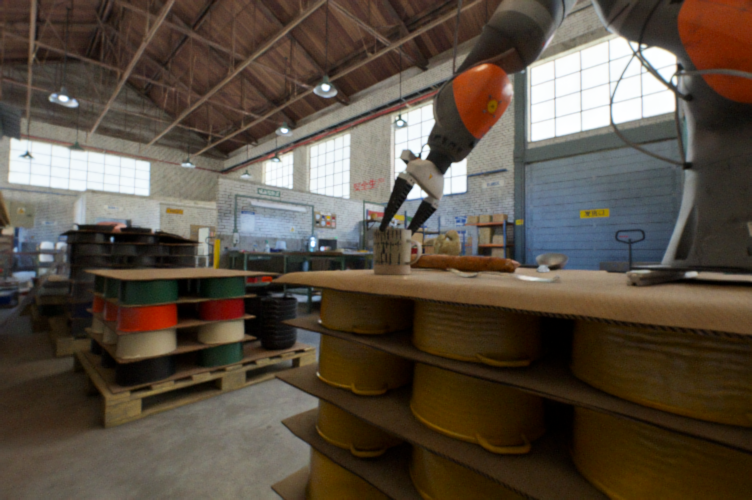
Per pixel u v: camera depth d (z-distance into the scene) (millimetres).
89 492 1113
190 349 1832
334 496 646
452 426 506
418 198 9583
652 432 353
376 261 722
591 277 692
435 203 779
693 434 301
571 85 7283
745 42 496
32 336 3159
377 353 685
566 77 7356
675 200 5858
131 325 1670
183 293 2168
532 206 7505
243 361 2050
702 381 327
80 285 2698
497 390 494
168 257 3381
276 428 1542
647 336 358
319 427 730
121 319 1683
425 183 711
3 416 1617
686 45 565
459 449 476
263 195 7384
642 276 482
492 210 8235
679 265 574
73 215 14528
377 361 683
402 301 710
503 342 495
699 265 540
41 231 13843
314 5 6432
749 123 569
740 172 523
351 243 9296
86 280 2687
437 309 536
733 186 528
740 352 318
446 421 512
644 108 6404
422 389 557
